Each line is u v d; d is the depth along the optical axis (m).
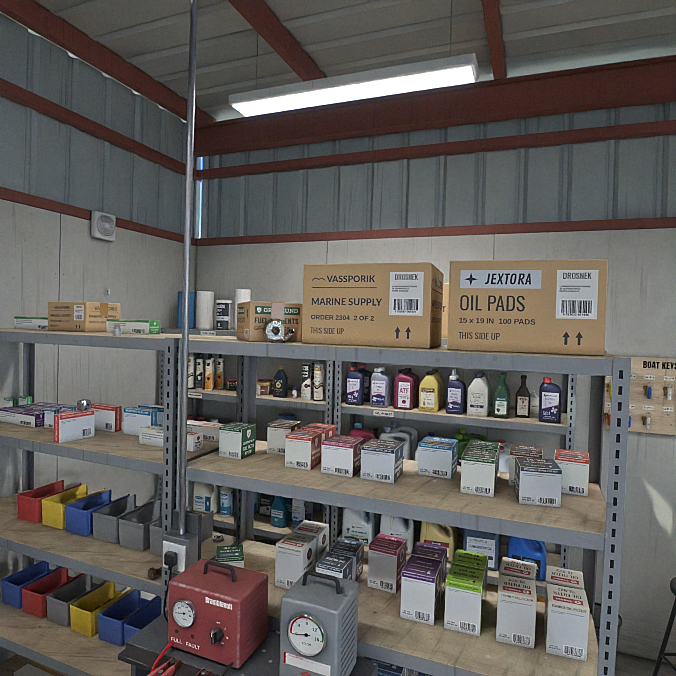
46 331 2.040
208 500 3.346
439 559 1.594
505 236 2.988
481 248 3.042
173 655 1.351
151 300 3.407
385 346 1.455
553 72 2.766
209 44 2.817
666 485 2.684
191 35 1.508
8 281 2.460
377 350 1.370
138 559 1.837
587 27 2.539
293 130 3.432
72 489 2.257
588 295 1.258
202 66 3.109
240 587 1.352
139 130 3.338
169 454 1.641
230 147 3.572
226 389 3.478
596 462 1.557
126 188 3.252
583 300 1.262
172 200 3.672
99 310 2.116
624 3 2.334
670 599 2.678
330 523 2.994
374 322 1.464
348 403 2.961
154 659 1.335
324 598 1.239
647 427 2.681
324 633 1.186
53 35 2.535
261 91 2.433
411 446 3.018
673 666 2.402
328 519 2.962
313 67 2.969
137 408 2.051
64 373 2.781
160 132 3.559
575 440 2.854
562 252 2.871
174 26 2.639
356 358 1.394
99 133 2.950
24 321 2.297
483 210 3.116
